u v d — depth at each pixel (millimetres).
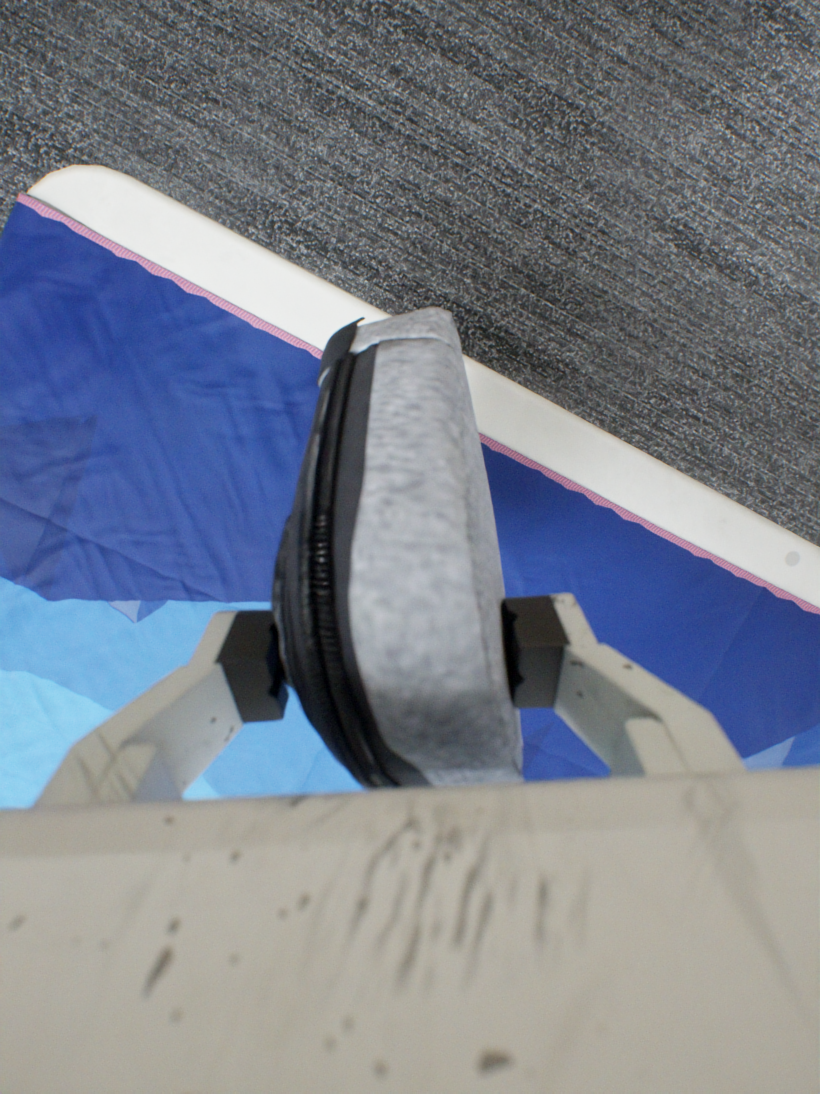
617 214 916
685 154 906
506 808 54
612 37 875
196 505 234
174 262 220
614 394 960
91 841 53
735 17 878
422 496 78
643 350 950
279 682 96
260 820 54
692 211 920
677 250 928
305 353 227
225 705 90
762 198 921
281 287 223
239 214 892
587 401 960
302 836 52
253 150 878
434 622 71
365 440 89
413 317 122
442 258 915
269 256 222
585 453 238
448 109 881
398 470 82
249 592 240
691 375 960
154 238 219
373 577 73
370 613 72
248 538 237
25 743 247
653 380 959
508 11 864
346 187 892
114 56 850
